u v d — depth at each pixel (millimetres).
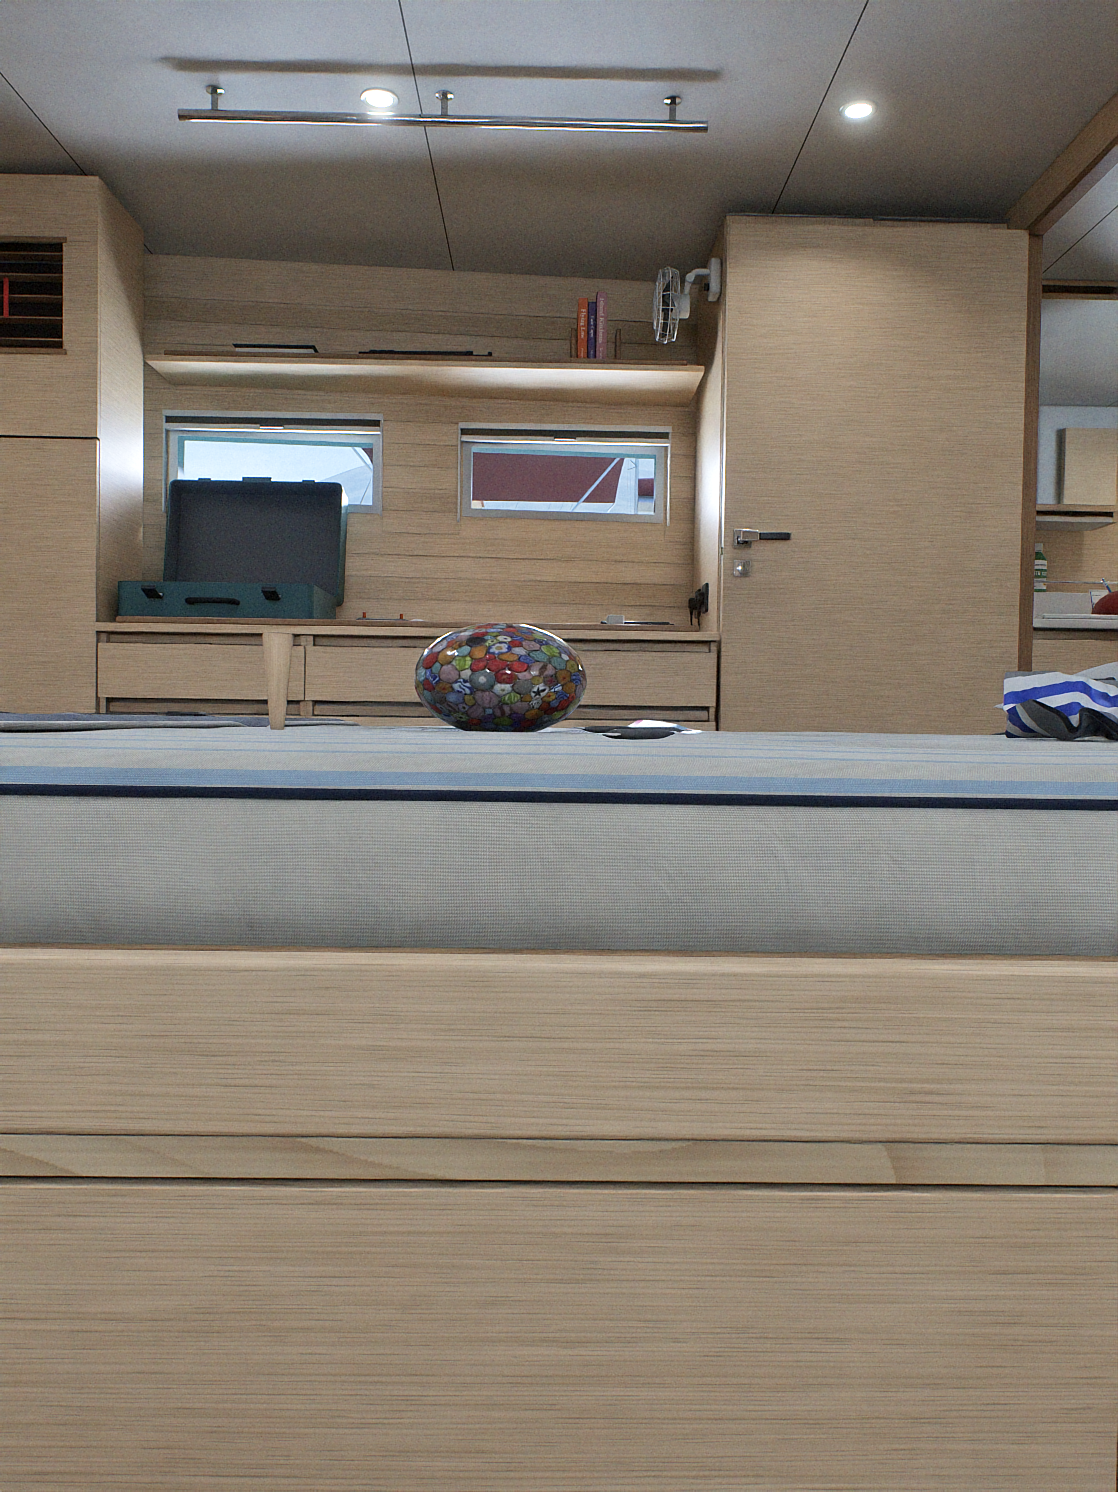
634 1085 485
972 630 2989
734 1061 485
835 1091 486
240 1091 483
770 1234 488
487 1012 483
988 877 542
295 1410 487
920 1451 491
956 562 2984
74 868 536
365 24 2330
